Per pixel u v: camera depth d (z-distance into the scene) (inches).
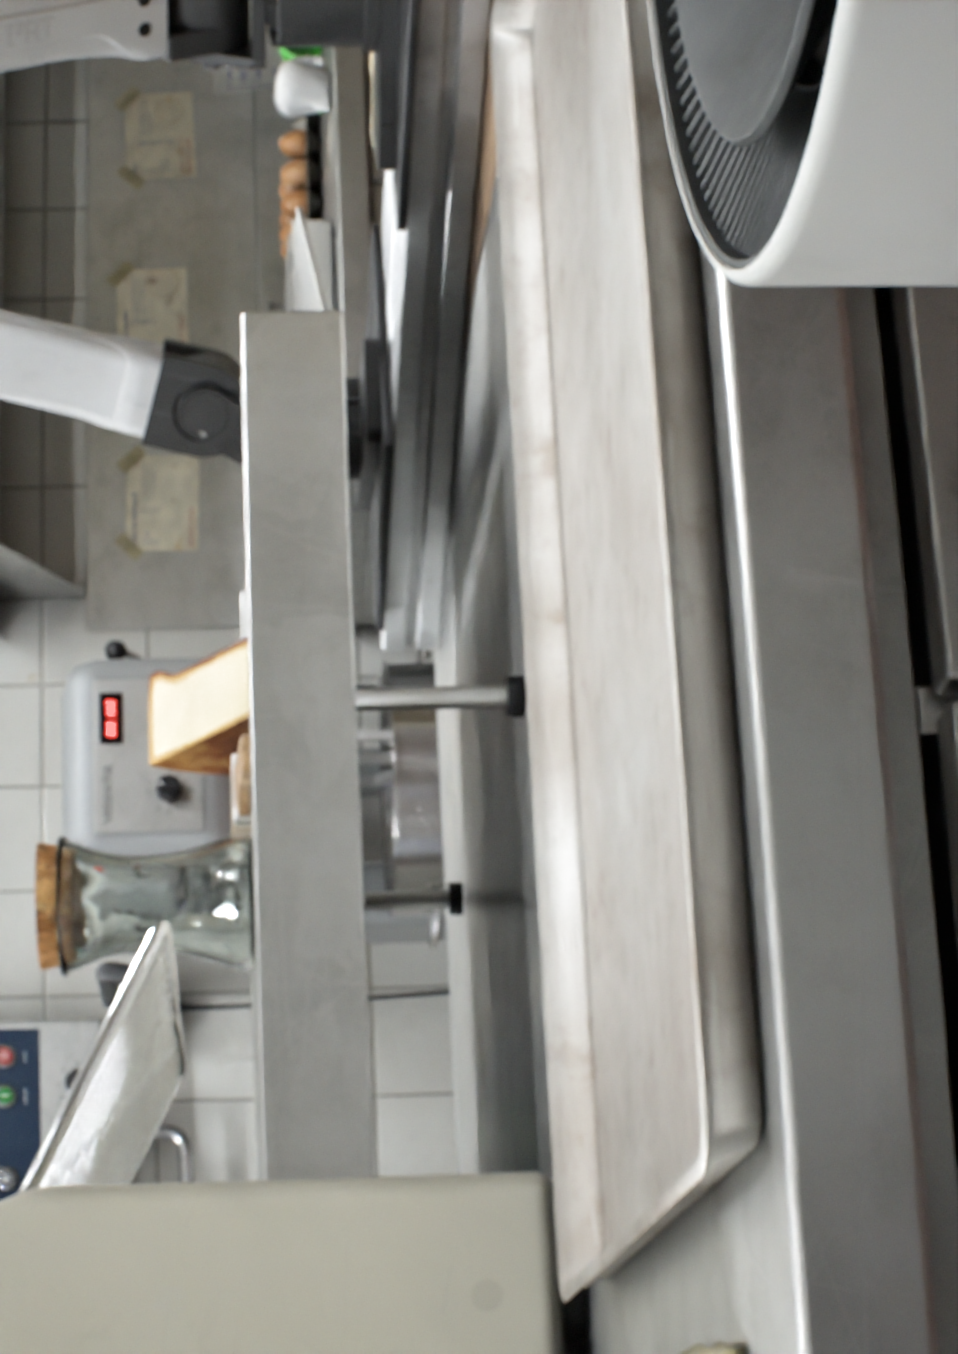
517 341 51.75
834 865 32.54
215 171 171.50
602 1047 46.57
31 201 170.24
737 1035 32.77
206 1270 48.62
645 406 40.30
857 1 16.31
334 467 59.11
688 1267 38.46
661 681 39.45
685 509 34.56
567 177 48.51
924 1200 31.52
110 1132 63.45
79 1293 48.33
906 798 34.99
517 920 60.49
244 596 76.51
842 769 32.88
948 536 35.11
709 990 32.80
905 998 32.16
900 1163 31.58
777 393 34.21
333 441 59.27
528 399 51.38
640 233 35.39
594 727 46.71
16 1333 48.05
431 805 138.17
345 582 58.39
